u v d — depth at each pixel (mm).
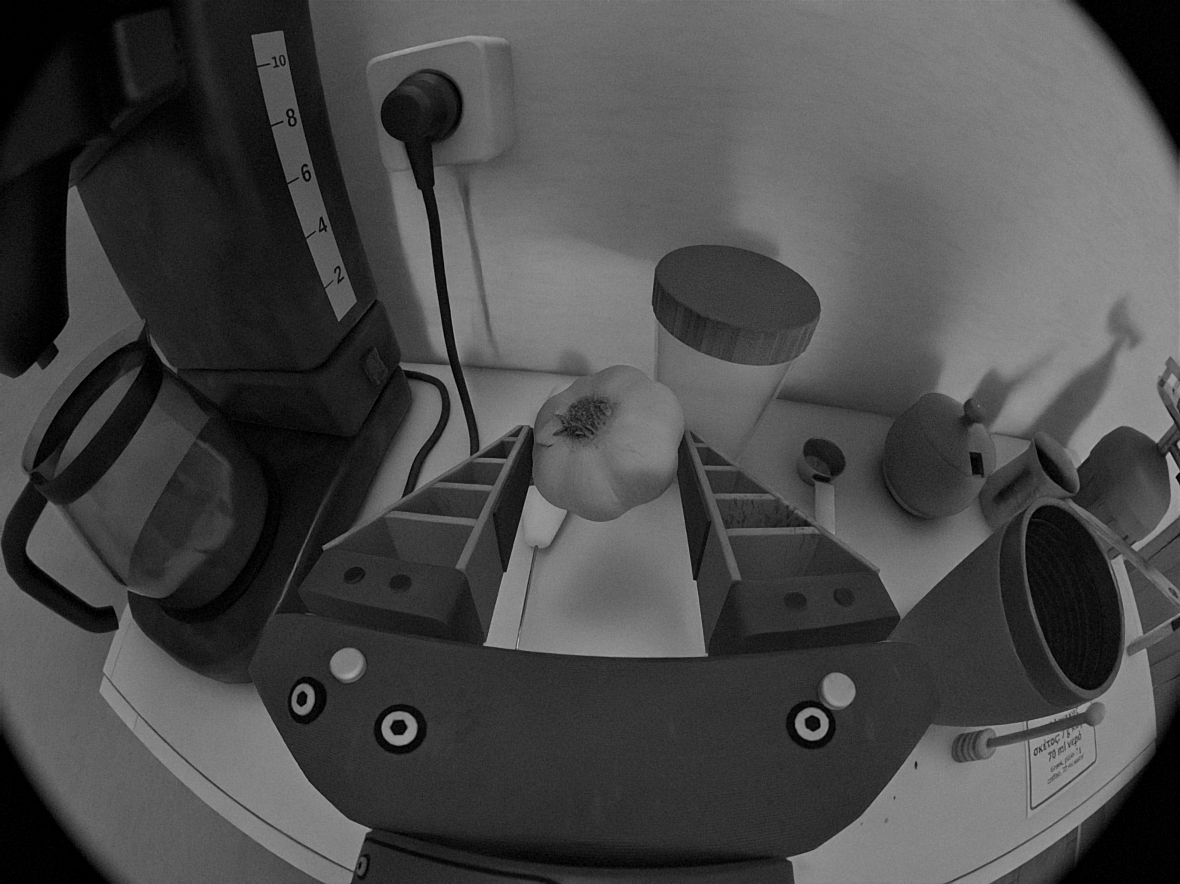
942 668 118
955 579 133
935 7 85
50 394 138
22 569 61
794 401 326
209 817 213
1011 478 215
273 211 143
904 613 201
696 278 184
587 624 215
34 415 122
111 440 101
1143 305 127
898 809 120
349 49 158
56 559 137
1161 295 106
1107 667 54
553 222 250
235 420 259
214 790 119
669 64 163
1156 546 354
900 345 265
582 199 235
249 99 102
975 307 218
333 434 247
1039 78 79
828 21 120
